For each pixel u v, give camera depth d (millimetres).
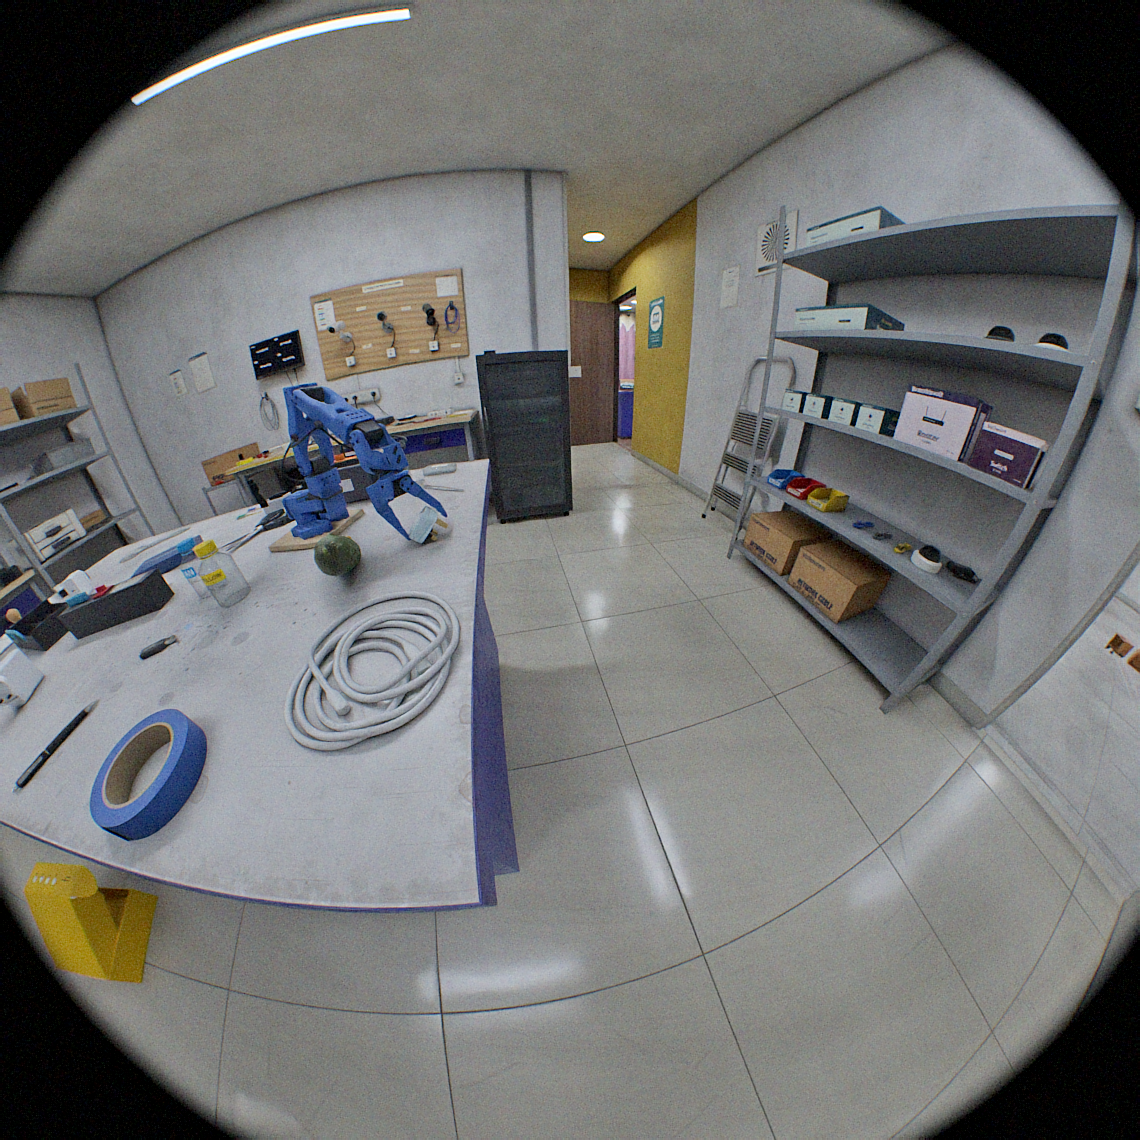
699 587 1586
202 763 144
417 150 902
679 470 2916
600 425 4501
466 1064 246
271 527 532
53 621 198
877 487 1123
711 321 1918
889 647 1007
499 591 1587
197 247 838
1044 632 507
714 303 1819
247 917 376
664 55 414
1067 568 430
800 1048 225
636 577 1671
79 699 145
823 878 522
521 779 826
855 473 1222
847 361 1084
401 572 373
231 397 1540
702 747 891
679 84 557
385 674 241
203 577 275
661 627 1353
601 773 842
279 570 387
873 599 1159
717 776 808
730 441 2109
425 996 352
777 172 898
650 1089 213
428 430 1734
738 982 373
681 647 1251
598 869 622
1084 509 361
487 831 167
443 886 121
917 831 540
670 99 654
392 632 283
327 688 212
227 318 1225
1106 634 863
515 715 1008
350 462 576
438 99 588
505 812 623
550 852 658
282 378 1628
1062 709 636
